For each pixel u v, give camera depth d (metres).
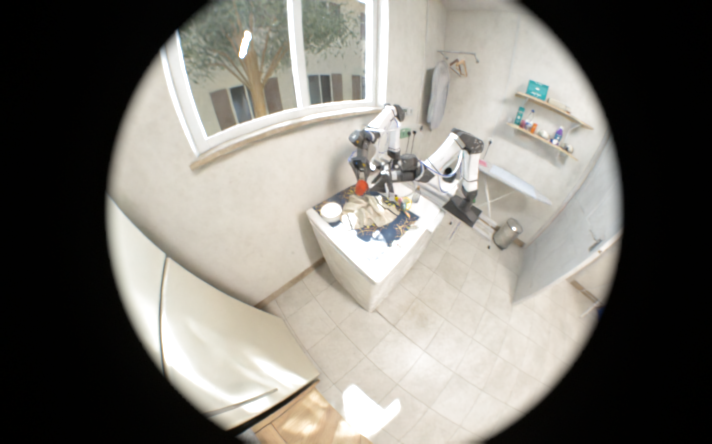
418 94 1.159
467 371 0.625
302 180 0.825
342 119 0.797
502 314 0.897
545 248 0.910
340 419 0.378
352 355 0.820
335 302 1.136
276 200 0.757
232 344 0.306
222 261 0.622
